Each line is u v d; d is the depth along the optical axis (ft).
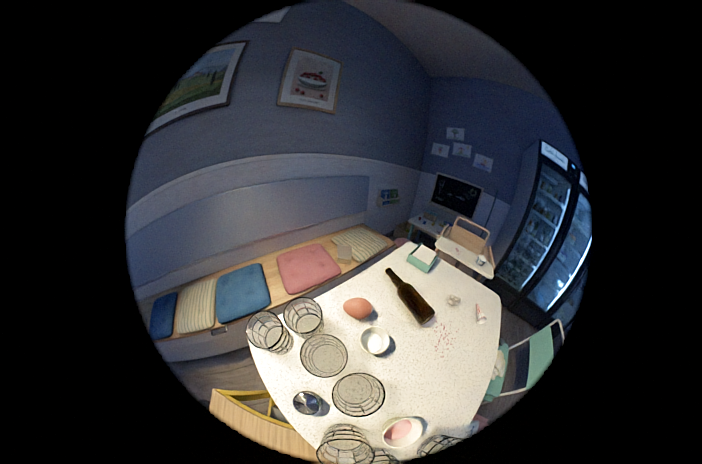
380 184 4.728
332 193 3.297
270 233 2.522
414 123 4.400
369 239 3.652
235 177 1.663
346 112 2.520
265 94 1.171
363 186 3.943
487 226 4.411
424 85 3.447
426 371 0.517
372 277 1.427
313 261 2.639
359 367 0.596
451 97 3.298
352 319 0.963
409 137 4.627
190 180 0.908
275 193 2.303
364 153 3.593
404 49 1.621
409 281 1.399
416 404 0.279
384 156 4.208
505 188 3.223
